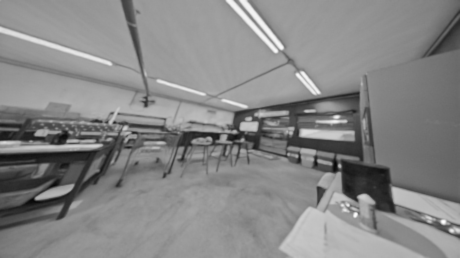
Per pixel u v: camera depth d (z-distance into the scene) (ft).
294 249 0.539
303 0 2.379
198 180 3.963
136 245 1.708
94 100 7.912
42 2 2.850
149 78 7.108
